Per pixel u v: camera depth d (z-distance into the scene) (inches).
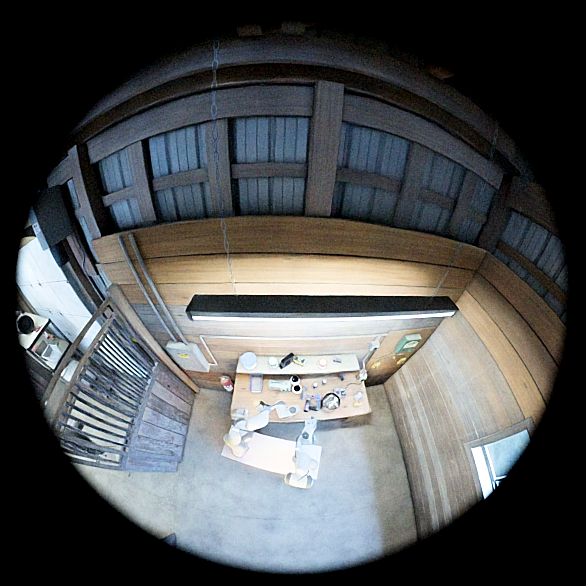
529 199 18.83
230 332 61.04
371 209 42.40
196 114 22.42
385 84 17.53
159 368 67.27
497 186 28.51
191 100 19.88
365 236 38.92
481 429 31.80
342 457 74.96
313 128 25.04
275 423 83.95
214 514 43.99
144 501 36.64
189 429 80.68
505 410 25.25
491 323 38.82
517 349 26.90
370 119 24.83
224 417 90.84
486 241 40.54
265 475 66.45
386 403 99.90
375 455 73.76
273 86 20.38
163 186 33.14
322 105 21.35
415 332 66.74
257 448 58.58
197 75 15.21
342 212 42.95
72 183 23.63
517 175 21.91
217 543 29.98
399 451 73.18
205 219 34.65
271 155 33.55
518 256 29.93
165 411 64.93
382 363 84.06
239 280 46.16
